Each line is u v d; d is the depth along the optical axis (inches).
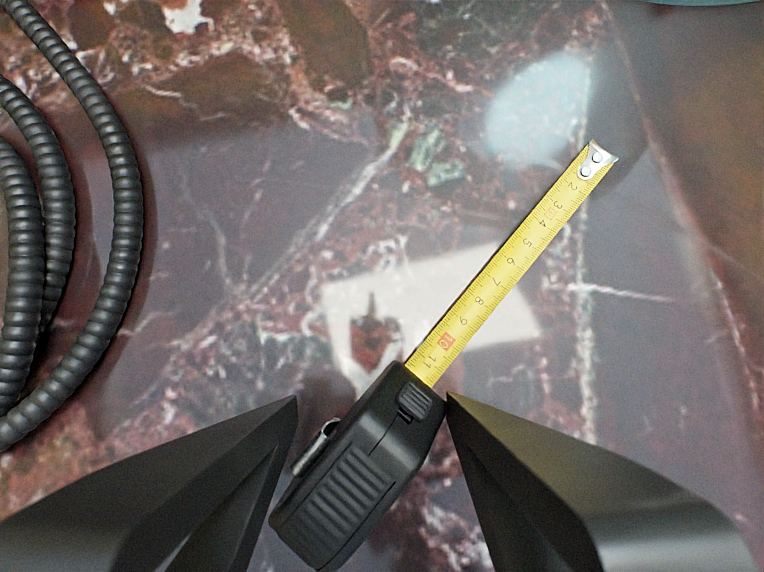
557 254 6.42
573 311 6.28
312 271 6.42
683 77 6.86
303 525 4.02
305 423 6.07
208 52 7.03
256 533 3.84
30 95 6.94
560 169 6.63
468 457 4.19
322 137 6.76
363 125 6.79
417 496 5.89
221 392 6.15
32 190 6.12
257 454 3.83
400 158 6.69
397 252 6.45
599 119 6.76
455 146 6.71
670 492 2.34
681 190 6.55
